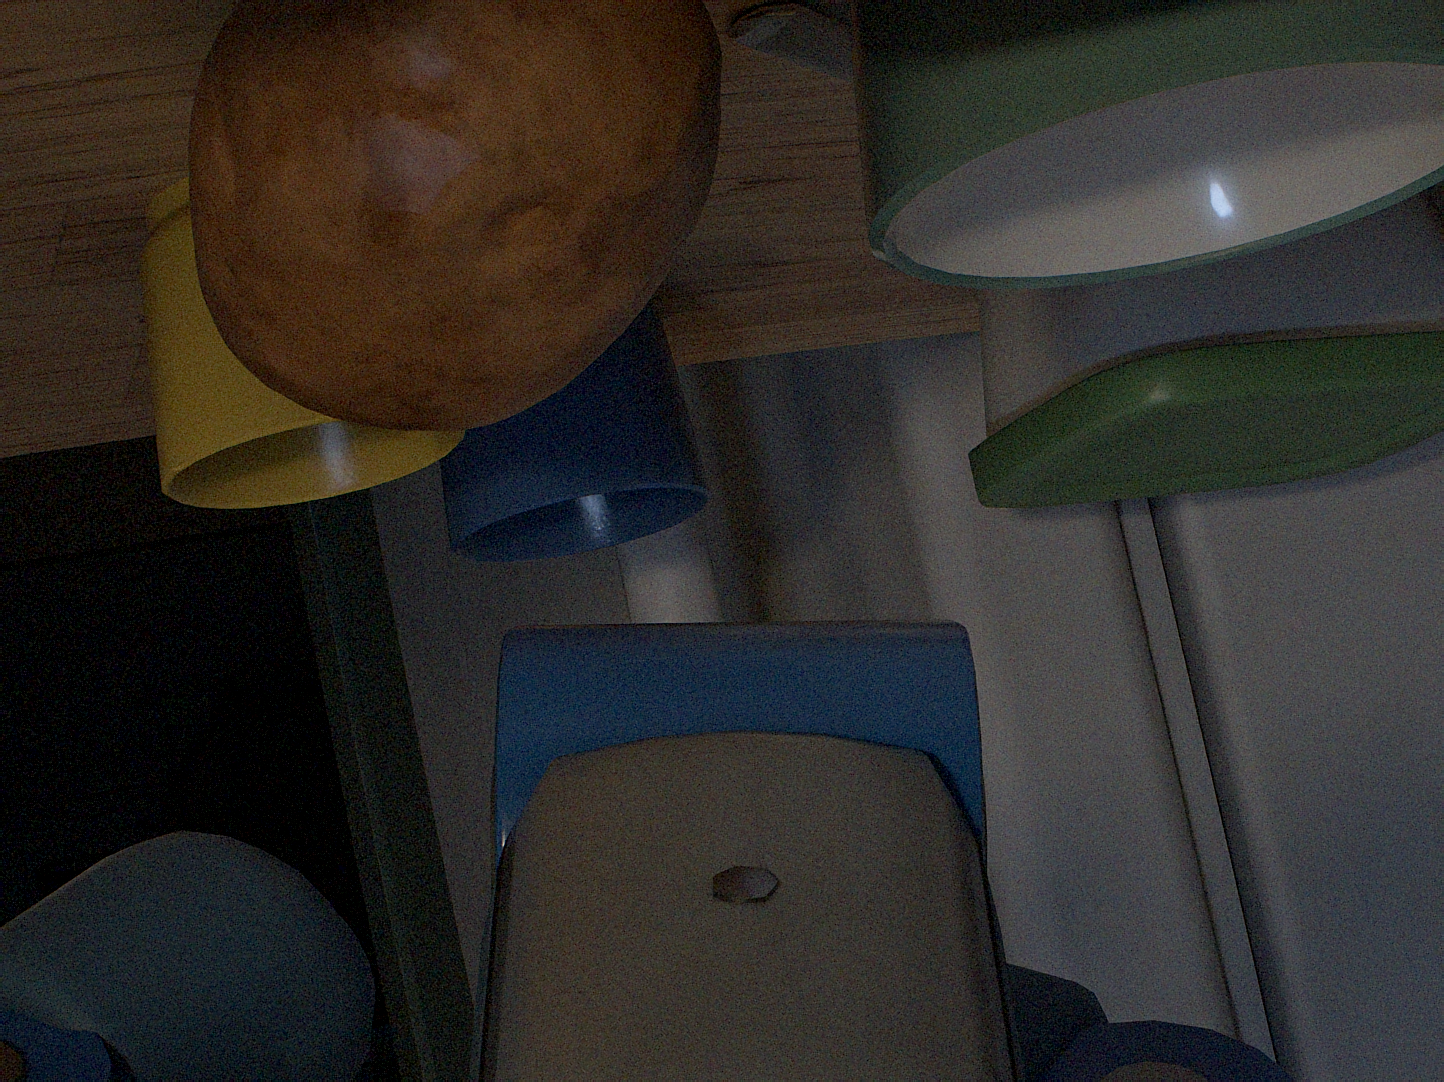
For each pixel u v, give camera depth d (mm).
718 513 865
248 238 402
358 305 405
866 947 100
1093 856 729
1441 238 651
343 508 1762
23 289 535
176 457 500
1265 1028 752
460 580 1156
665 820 106
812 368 777
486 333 416
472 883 1226
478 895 1220
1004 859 727
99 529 4268
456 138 384
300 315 410
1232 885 754
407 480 1209
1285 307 622
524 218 398
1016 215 450
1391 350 627
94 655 5069
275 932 177
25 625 4735
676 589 738
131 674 5291
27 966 169
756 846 104
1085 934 726
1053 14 377
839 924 101
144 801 6628
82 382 599
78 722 5598
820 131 553
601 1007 97
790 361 790
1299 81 449
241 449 534
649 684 115
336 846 5509
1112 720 735
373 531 1697
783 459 808
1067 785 729
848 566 779
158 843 180
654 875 103
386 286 401
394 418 436
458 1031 1720
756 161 562
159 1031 169
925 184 392
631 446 589
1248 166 455
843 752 111
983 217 446
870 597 769
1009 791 726
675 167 406
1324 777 753
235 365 493
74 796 6362
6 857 6945
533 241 401
